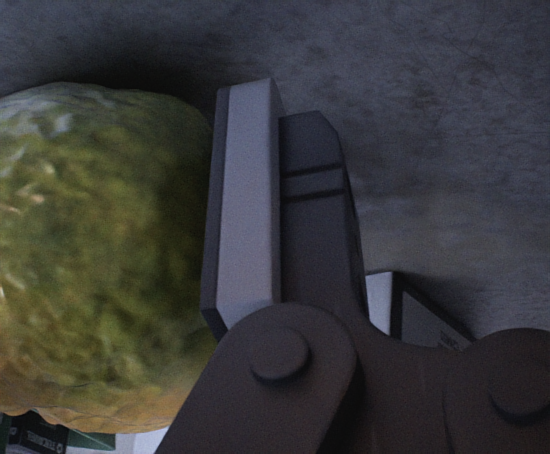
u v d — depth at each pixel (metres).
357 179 0.132
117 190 0.086
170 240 0.087
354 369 0.056
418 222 0.143
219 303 0.065
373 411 0.059
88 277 0.083
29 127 0.088
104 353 0.086
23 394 0.090
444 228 0.144
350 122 0.116
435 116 0.113
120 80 0.112
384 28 0.096
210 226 0.073
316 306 0.061
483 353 0.054
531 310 0.181
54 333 0.083
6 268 0.081
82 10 0.098
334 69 0.105
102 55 0.106
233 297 0.066
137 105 0.094
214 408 0.057
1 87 0.115
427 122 0.114
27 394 0.089
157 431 0.185
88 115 0.090
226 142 0.081
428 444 0.055
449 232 0.145
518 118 0.110
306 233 0.074
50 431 0.463
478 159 0.122
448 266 0.160
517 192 0.130
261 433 0.054
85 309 0.083
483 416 0.050
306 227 0.075
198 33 0.100
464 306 0.182
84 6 0.097
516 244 0.149
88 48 0.105
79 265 0.083
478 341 0.055
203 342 0.092
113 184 0.086
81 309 0.083
